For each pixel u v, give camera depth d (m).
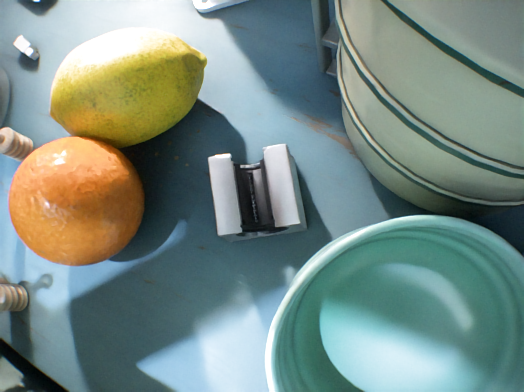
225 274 0.239
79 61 0.210
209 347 0.230
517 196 0.153
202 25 0.284
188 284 0.241
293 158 0.238
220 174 0.219
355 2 0.111
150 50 0.210
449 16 0.075
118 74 0.205
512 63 0.070
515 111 0.087
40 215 0.186
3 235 0.275
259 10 0.278
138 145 0.269
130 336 0.240
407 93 0.118
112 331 0.242
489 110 0.094
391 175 0.196
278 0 0.278
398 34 0.097
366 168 0.225
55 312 0.253
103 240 0.201
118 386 0.233
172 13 0.292
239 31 0.277
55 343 0.247
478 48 0.073
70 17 0.314
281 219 0.208
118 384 0.233
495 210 0.187
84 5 0.314
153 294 0.243
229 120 0.261
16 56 0.316
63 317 0.251
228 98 0.265
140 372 0.233
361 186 0.236
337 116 0.249
